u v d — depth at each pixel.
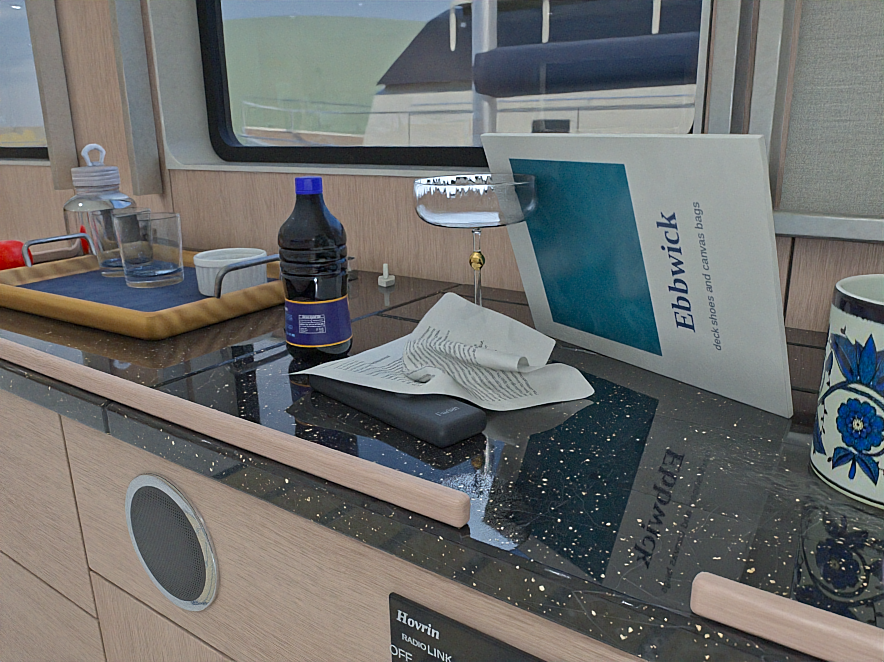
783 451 0.462
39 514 0.745
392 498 0.403
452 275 0.979
